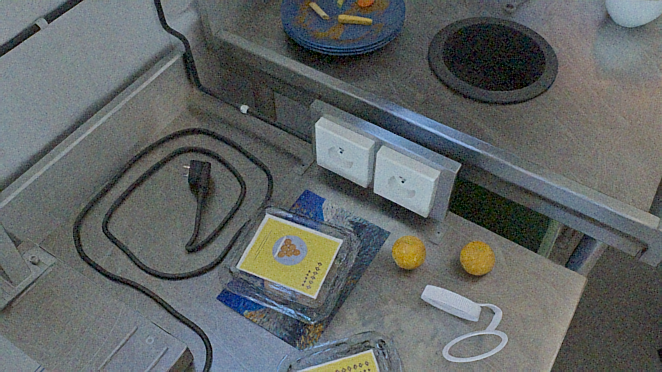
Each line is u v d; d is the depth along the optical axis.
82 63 0.791
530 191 0.801
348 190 0.862
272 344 0.721
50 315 0.694
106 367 0.656
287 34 0.999
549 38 0.990
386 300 0.756
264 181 0.873
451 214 0.836
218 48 0.972
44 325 0.686
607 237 0.781
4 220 0.740
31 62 0.722
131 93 0.844
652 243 0.745
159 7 0.853
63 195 0.810
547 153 0.838
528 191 0.803
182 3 0.909
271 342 0.722
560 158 0.832
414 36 0.995
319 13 0.993
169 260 0.793
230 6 0.963
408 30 1.004
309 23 0.986
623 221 0.746
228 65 0.990
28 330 0.682
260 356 0.712
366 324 0.736
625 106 0.893
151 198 0.855
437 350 0.715
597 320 1.644
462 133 0.821
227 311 0.747
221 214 0.837
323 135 0.805
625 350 1.591
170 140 0.922
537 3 1.048
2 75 0.696
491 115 0.883
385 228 0.822
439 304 0.742
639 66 0.947
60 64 0.761
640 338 1.611
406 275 0.777
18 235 0.771
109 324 0.686
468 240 0.809
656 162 0.827
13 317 0.692
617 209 0.743
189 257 0.795
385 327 0.733
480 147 0.806
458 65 2.282
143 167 0.890
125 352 0.666
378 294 0.761
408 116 0.841
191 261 0.791
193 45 0.976
